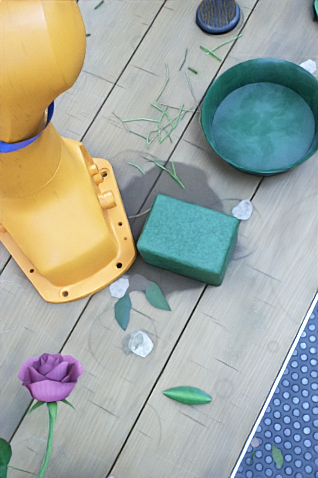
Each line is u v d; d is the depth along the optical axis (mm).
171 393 680
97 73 822
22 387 704
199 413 671
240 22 818
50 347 714
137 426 675
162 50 820
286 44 799
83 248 674
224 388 676
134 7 847
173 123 784
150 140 781
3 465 510
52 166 612
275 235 722
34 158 568
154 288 719
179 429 668
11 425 692
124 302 717
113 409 684
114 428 677
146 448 667
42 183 616
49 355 514
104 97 809
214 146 722
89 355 706
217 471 650
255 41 806
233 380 677
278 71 758
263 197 738
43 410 693
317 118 747
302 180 738
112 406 685
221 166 757
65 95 817
